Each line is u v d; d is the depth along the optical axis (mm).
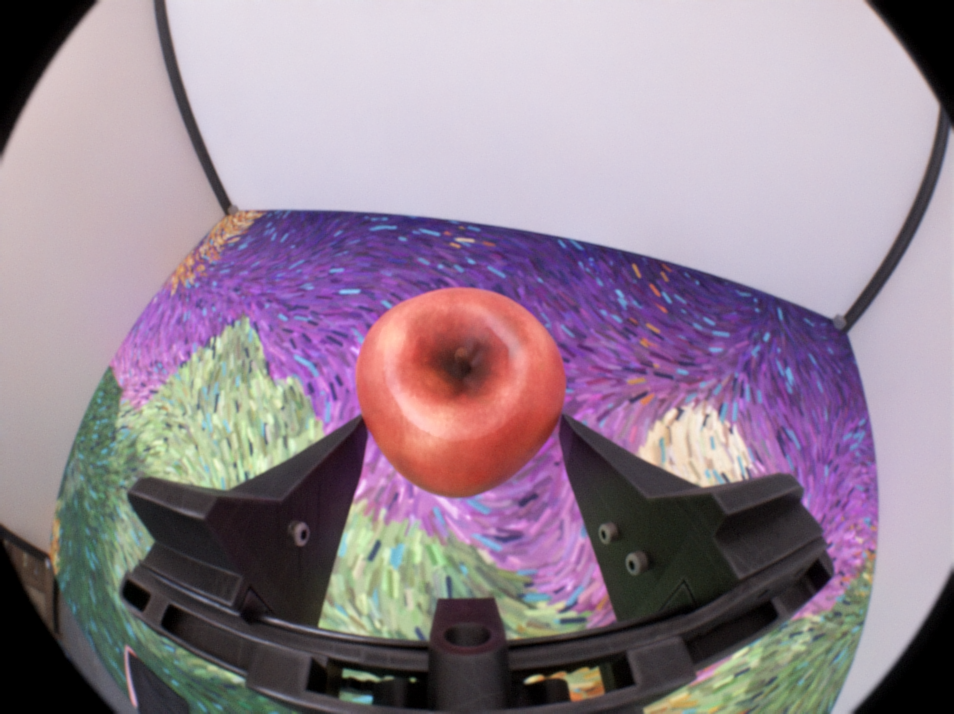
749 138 260
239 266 487
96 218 288
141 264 426
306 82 352
